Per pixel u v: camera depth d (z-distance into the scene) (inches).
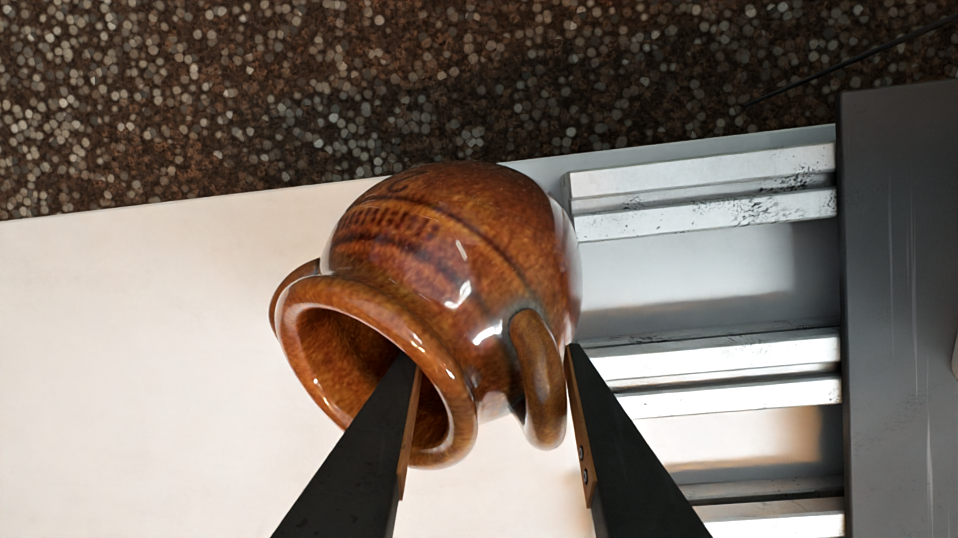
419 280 7.30
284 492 13.96
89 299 13.61
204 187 41.48
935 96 10.03
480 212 7.72
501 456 13.45
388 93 39.65
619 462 5.84
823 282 12.38
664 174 10.76
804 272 12.38
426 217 7.60
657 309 12.71
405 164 40.25
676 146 12.20
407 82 39.46
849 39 37.15
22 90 41.40
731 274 12.49
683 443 13.10
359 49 39.37
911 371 10.73
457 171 8.46
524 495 13.55
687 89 38.27
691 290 12.60
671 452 13.15
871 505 11.14
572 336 8.76
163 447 14.02
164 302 13.49
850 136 10.22
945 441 10.87
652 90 38.43
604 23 38.04
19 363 13.97
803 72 37.62
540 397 6.88
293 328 8.20
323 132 40.34
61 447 14.21
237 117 40.60
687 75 38.14
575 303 8.59
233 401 13.72
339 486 5.46
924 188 10.26
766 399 11.23
